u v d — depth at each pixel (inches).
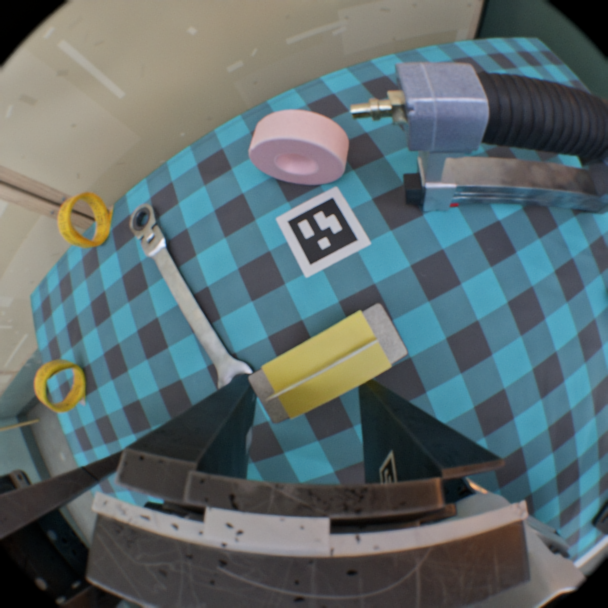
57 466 46.48
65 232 8.46
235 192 9.48
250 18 8.65
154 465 2.05
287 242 9.01
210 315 9.33
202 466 2.25
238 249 9.30
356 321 4.75
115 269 10.31
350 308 8.54
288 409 4.85
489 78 3.28
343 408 8.38
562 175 5.56
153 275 9.88
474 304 7.86
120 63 7.68
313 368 4.82
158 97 10.84
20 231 11.77
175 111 12.34
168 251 9.62
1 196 8.69
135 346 9.86
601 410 6.47
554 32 7.12
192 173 9.91
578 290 7.08
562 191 5.60
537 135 3.53
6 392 32.68
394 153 8.58
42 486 2.72
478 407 7.61
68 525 3.52
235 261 9.29
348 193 8.77
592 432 6.47
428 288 8.16
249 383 5.00
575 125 2.90
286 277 8.94
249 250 9.22
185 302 9.22
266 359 8.89
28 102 5.92
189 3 6.51
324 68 13.78
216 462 2.72
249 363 8.98
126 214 10.42
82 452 10.35
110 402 10.02
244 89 13.20
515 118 3.39
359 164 8.76
